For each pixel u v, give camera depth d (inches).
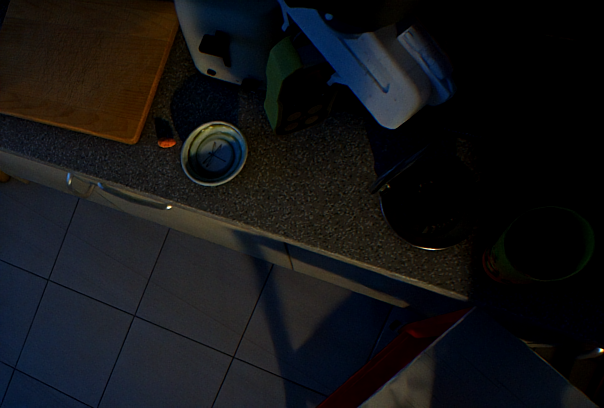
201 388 68.74
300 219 31.59
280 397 65.00
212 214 33.65
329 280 55.85
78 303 75.74
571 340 33.00
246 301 66.85
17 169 65.04
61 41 37.20
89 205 75.50
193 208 34.13
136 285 72.50
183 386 69.66
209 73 32.36
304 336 64.12
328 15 17.28
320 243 31.13
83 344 75.28
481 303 28.02
